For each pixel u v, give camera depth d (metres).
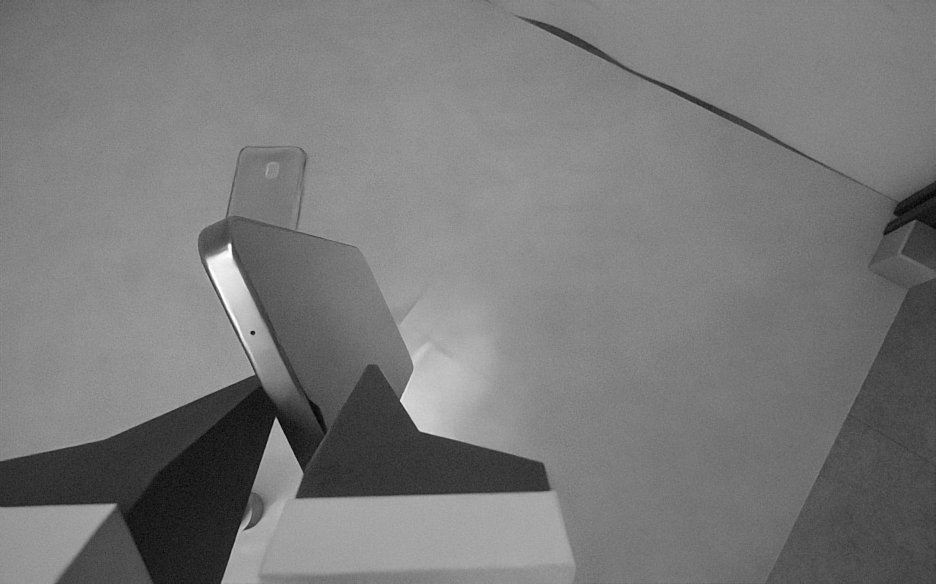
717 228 0.452
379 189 0.486
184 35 0.563
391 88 0.522
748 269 0.438
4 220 0.502
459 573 0.056
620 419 0.406
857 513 1.175
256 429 0.109
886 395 1.252
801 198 0.455
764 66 0.427
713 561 0.370
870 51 0.364
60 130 0.532
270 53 0.547
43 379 0.447
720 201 0.460
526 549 0.058
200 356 0.445
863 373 0.405
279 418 0.104
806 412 0.398
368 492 0.069
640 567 0.372
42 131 0.534
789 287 0.431
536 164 0.484
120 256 0.481
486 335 0.434
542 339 0.430
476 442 0.407
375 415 0.093
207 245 0.102
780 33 0.396
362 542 0.059
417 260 0.460
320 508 0.064
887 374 1.267
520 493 0.066
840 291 0.427
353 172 0.494
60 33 0.576
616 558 0.375
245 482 0.103
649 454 0.396
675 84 0.497
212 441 0.090
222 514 0.093
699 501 0.383
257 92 0.532
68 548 0.059
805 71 0.408
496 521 0.061
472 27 0.541
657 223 0.457
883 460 1.206
